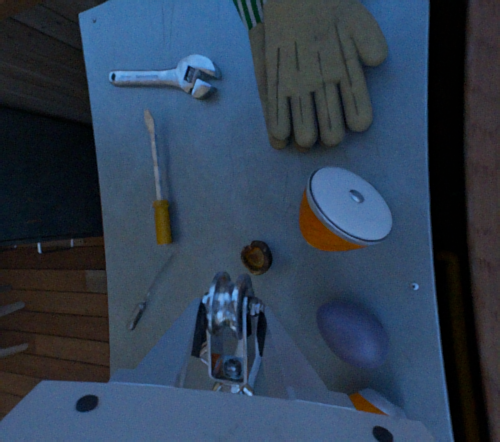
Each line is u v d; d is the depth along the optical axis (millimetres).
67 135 1352
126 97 559
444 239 1218
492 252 327
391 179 379
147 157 546
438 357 370
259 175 454
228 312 229
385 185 382
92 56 587
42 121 1277
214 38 476
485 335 334
